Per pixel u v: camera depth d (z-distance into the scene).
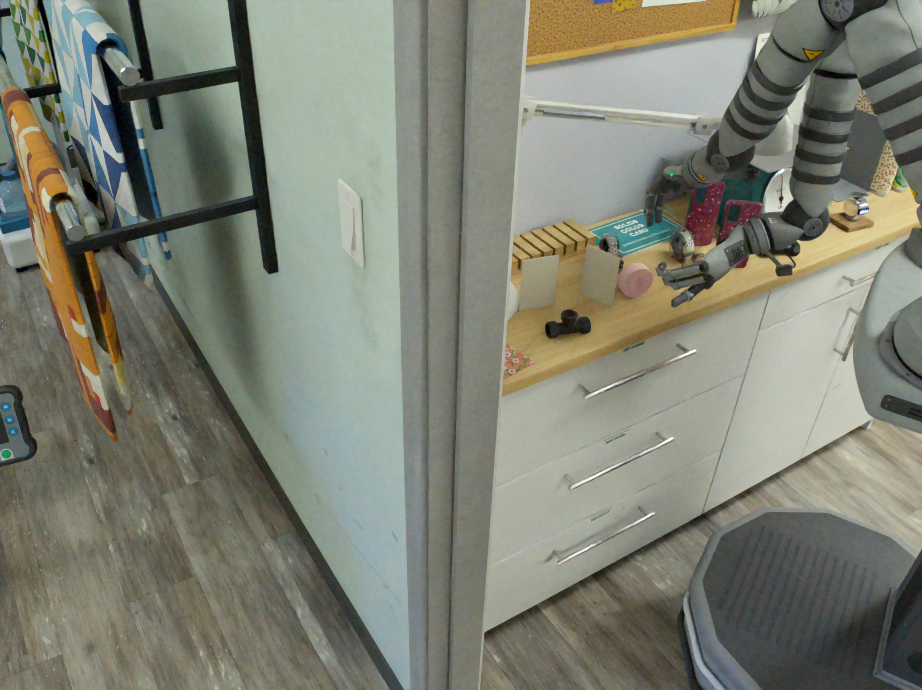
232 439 2.526
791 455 2.331
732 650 1.679
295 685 1.878
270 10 1.196
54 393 2.679
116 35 1.339
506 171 0.981
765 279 1.716
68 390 2.692
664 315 1.601
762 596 1.788
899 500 2.372
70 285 1.509
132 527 2.238
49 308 3.068
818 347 2.045
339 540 1.849
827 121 1.253
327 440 1.666
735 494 2.262
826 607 1.766
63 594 2.056
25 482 2.360
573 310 1.527
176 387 2.717
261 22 1.245
